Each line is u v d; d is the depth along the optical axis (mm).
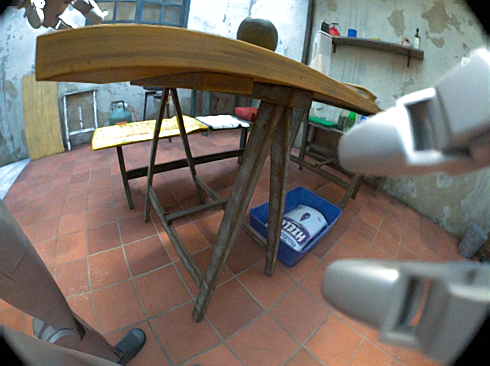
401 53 997
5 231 76
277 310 564
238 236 907
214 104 2818
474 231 575
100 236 733
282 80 173
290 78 179
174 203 1076
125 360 288
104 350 217
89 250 640
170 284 613
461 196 816
